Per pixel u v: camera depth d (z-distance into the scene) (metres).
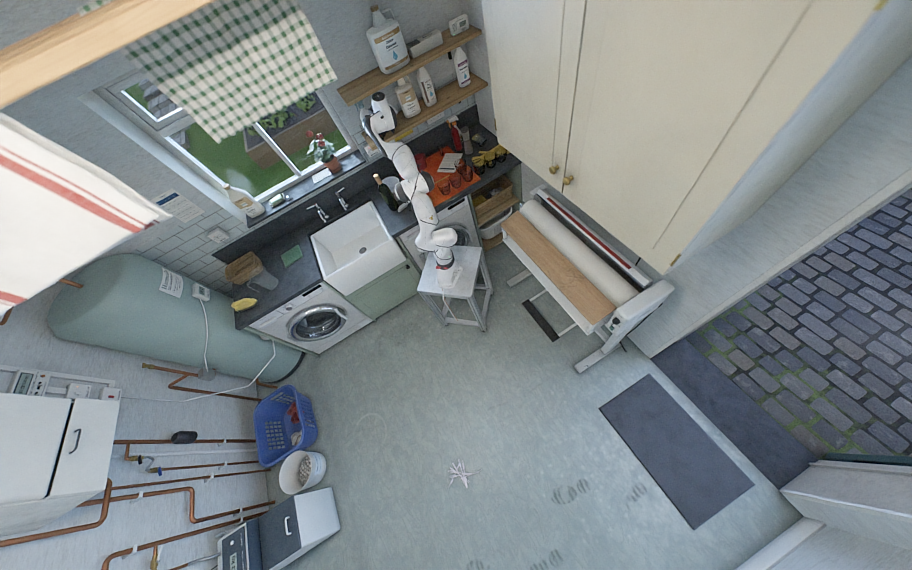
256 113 0.894
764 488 1.600
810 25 0.404
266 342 2.338
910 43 0.500
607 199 0.962
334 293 2.197
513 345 2.315
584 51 0.741
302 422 2.144
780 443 1.674
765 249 0.975
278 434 2.325
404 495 1.981
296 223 2.252
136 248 1.850
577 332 2.249
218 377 2.371
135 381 1.810
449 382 2.288
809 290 2.027
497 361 2.282
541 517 1.758
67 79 1.258
